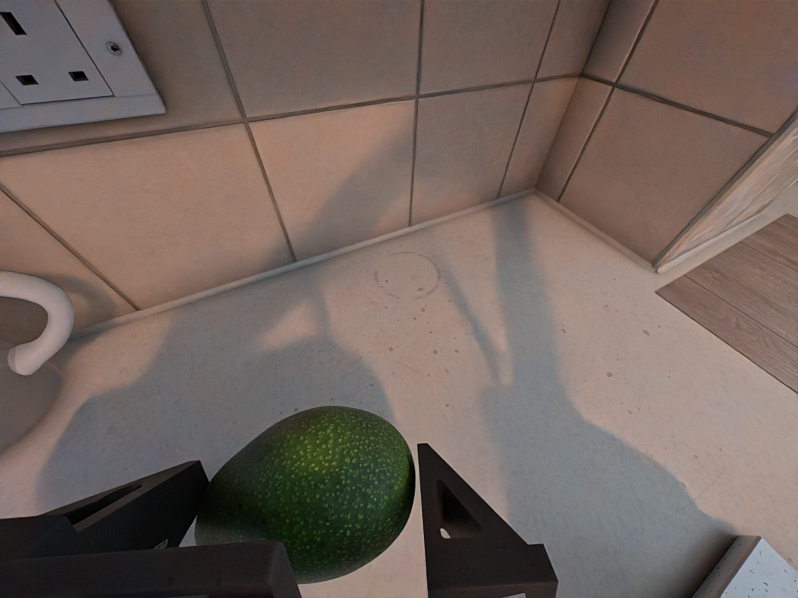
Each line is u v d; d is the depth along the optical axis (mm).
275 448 99
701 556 185
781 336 298
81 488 195
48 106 164
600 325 299
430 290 322
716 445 228
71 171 193
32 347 211
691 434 233
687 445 227
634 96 314
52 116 167
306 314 294
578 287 333
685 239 318
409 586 171
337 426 104
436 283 329
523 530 190
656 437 230
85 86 166
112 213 220
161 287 278
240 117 218
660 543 188
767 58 232
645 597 172
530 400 246
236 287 313
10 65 149
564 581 175
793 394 258
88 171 197
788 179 372
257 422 226
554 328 295
